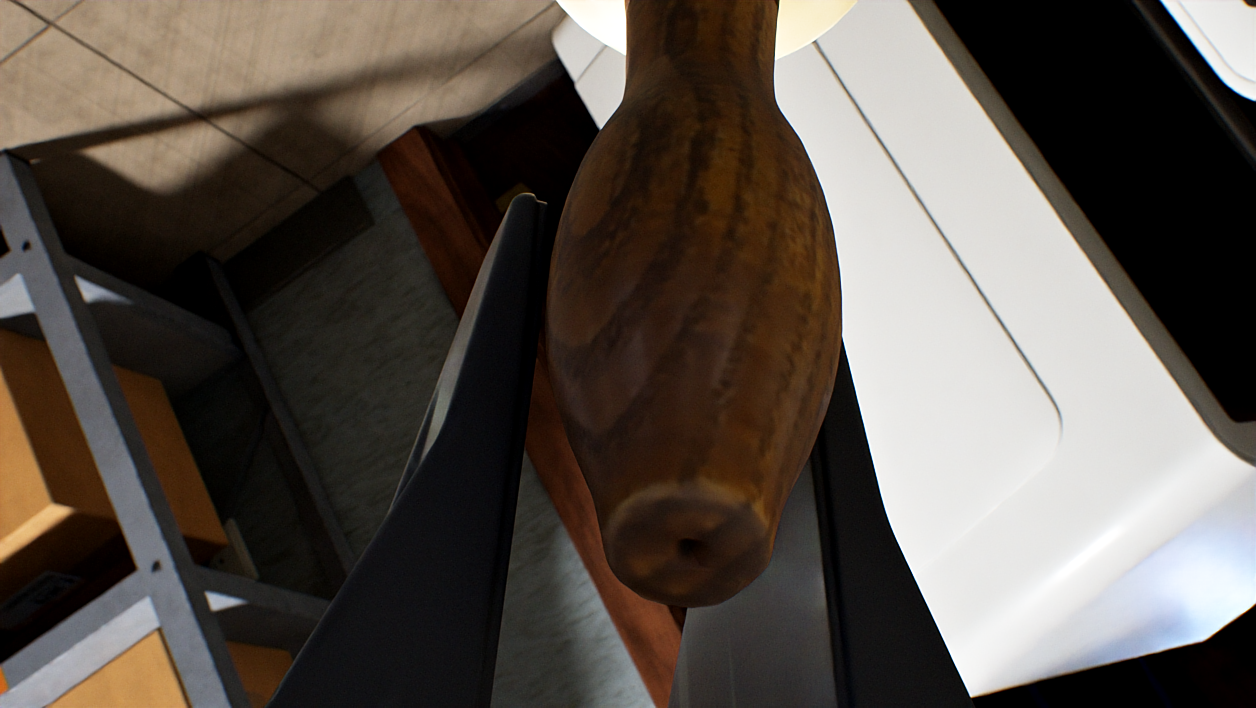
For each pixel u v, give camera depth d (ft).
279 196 7.409
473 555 0.515
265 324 7.503
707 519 0.476
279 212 7.494
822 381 0.521
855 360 6.117
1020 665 5.997
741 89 0.594
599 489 0.492
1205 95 6.979
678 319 0.502
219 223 7.378
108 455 5.996
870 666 0.536
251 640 6.447
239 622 6.282
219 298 7.528
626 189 0.542
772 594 0.584
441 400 0.602
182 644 5.720
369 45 6.895
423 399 7.148
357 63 6.949
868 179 6.068
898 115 6.000
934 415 5.909
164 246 7.340
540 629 6.734
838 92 6.145
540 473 6.837
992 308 5.772
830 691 0.534
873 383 6.069
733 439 0.484
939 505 5.902
